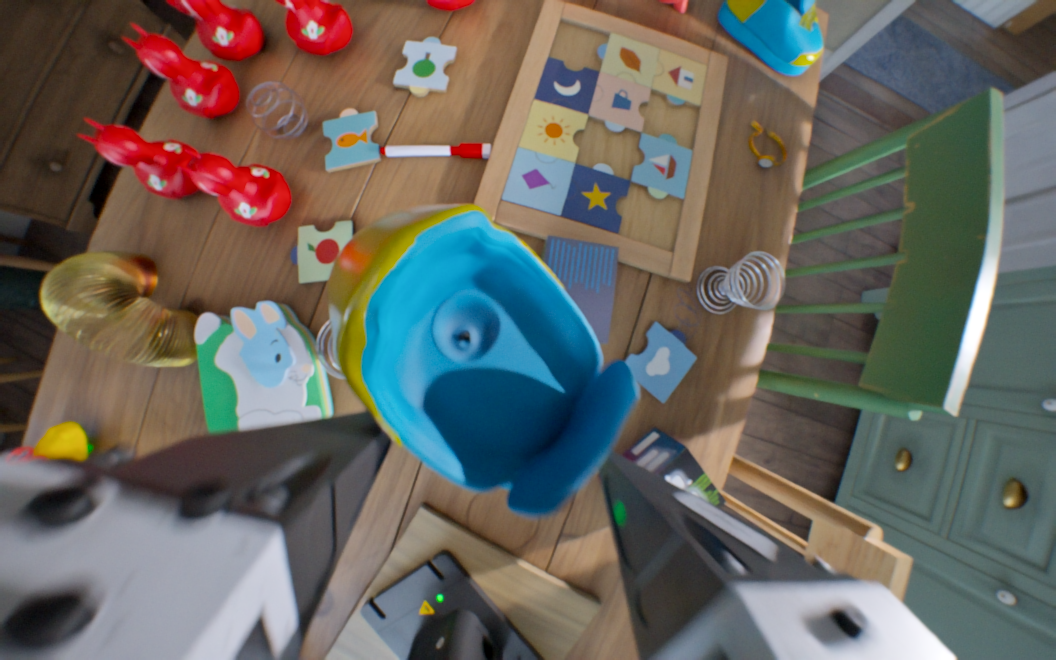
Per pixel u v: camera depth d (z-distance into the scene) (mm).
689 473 257
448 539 299
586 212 323
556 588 301
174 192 288
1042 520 532
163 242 310
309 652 292
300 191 322
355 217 323
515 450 105
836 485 1099
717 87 341
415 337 80
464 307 89
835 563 243
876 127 1210
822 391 315
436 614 284
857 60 1223
